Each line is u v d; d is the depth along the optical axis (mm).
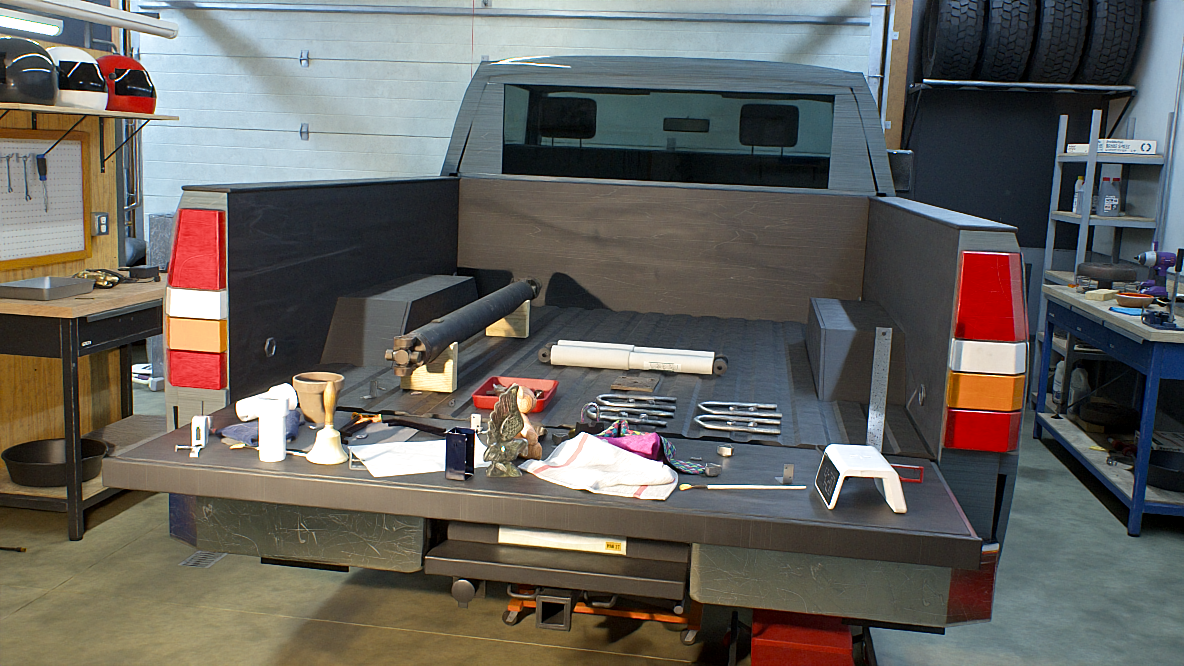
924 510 2015
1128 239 6746
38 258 4553
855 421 2696
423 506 2024
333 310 3249
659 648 3423
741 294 4384
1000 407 2319
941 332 2450
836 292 4324
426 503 2022
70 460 4065
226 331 2607
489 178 4557
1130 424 5853
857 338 3040
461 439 2059
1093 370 7259
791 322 4335
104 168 5017
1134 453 5053
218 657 3238
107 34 8358
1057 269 7523
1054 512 4979
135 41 8235
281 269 2874
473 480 2079
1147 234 6422
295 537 2541
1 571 3801
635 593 2429
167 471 2097
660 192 4374
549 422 2582
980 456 2352
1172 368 4556
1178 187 5993
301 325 3026
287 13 8018
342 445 2272
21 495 4155
